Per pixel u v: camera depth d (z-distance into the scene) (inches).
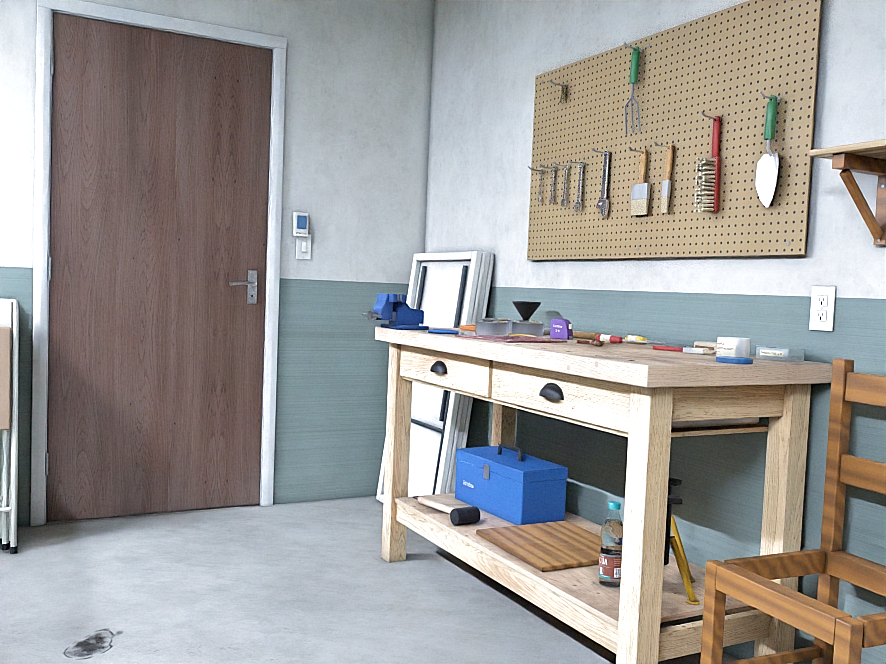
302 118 153.30
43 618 100.23
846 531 84.69
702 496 101.70
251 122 149.15
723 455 98.86
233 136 147.85
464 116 153.27
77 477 139.83
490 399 102.49
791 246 89.55
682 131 103.74
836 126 86.09
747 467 95.74
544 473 113.49
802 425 86.14
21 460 135.68
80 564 119.41
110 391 141.30
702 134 100.83
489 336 107.84
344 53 156.15
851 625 63.23
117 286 140.68
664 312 107.67
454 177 156.34
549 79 128.41
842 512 82.04
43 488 137.08
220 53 145.85
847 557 80.06
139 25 139.41
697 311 102.68
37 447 136.13
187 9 142.75
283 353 154.68
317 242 156.24
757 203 93.55
